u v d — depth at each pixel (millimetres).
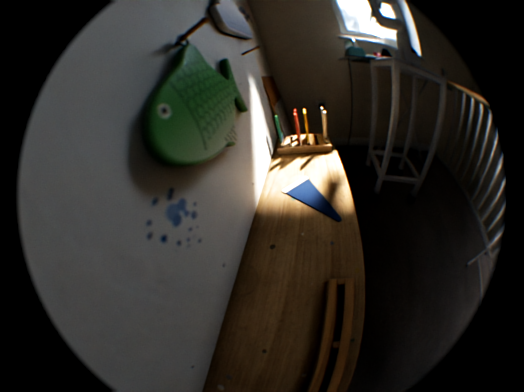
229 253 296
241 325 224
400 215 614
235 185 334
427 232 447
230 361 158
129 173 108
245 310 249
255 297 268
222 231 277
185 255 181
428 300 211
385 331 255
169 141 132
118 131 87
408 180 544
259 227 404
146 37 62
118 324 52
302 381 98
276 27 591
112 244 83
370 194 801
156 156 127
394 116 382
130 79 79
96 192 71
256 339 195
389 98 747
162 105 114
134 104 97
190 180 201
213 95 202
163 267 141
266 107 607
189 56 129
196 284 191
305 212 397
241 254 349
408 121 792
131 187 111
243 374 130
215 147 218
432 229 434
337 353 117
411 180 531
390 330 244
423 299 238
